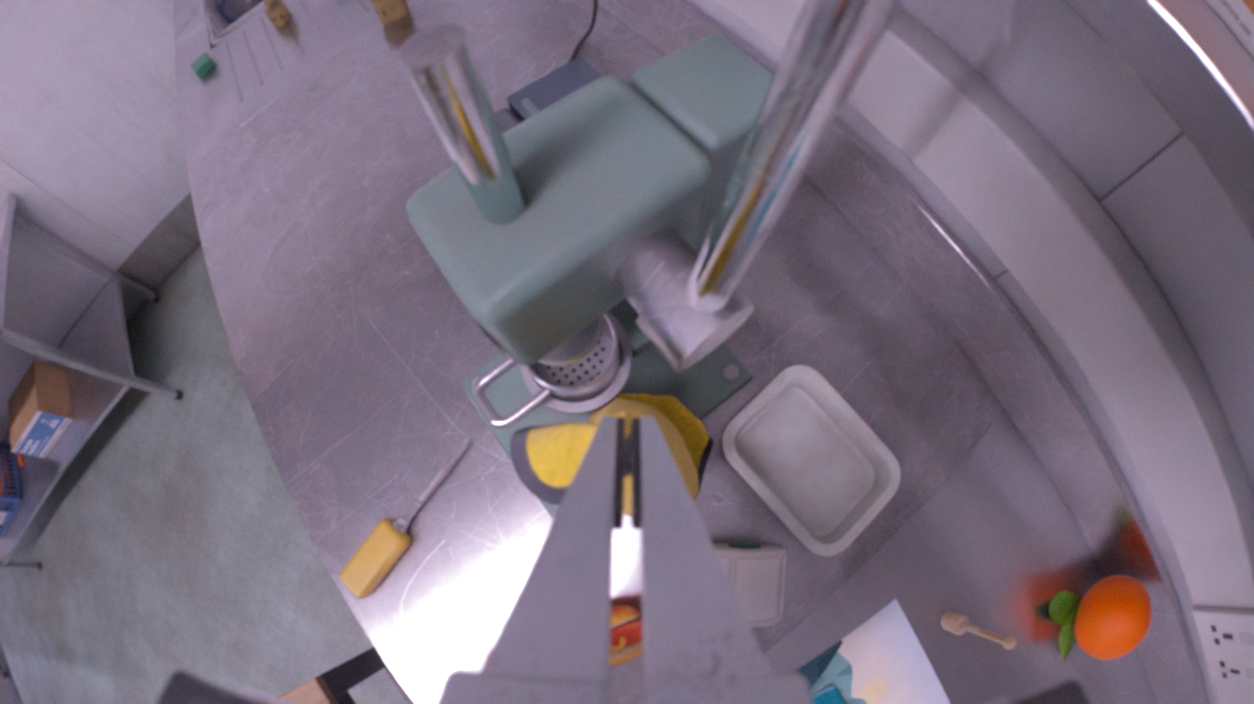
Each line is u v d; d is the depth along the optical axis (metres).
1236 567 0.169
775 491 0.439
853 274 0.500
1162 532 0.290
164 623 1.203
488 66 0.608
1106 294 0.244
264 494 1.340
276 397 0.490
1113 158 0.217
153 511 1.325
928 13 0.281
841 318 0.487
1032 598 0.388
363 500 0.456
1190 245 0.186
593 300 0.193
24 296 1.024
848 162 0.458
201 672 1.155
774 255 0.509
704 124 0.167
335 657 1.193
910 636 0.392
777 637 0.404
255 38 0.694
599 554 0.085
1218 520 0.189
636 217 0.161
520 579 0.431
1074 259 0.258
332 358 0.499
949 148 0.309
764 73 0.173
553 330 0.191
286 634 1.210
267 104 0.628
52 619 1.162
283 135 0.602
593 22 0.592
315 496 0.458
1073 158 0.248
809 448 0.449
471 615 0.422
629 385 0.463
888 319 0.484
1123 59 0.064
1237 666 0.152
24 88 0.625
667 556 0.085
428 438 0.471
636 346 0.360
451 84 0.098
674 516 0.094
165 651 1.170
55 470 1.114
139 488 1.351
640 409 0.158
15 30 0.484
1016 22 0.223
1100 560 0.380
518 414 0.311
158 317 1.551
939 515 0.425
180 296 1.569
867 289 0.494
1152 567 0.299
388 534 0.424
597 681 0.062
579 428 0.144
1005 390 0.433
